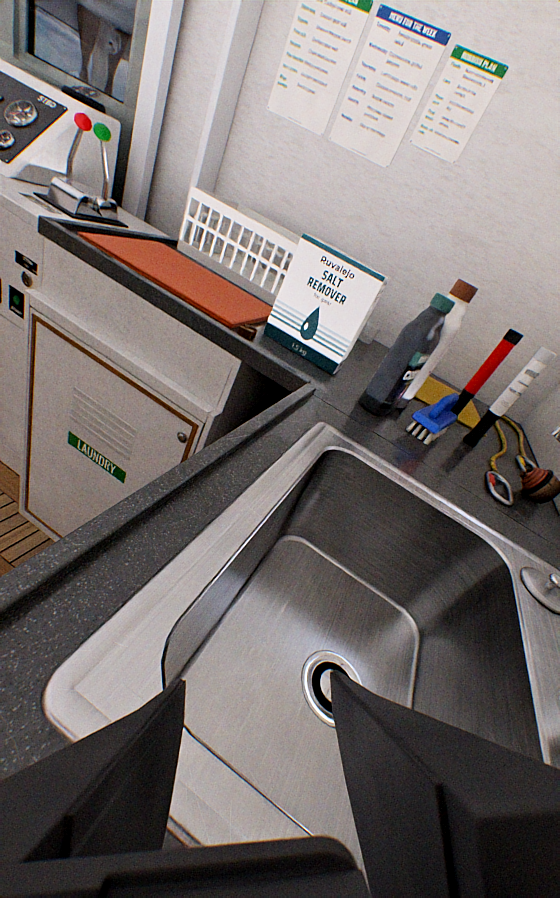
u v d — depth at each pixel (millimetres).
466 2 908
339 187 1164
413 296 1195
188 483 368
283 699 439
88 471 1013
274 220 1278
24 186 1040
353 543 623
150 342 796
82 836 55
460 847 52
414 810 63
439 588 585
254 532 361
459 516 552
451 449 764
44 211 939
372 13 983
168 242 1124
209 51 1166
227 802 199
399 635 583
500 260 1071
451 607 563
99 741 75
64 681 209
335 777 399
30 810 53
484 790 54
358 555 628
